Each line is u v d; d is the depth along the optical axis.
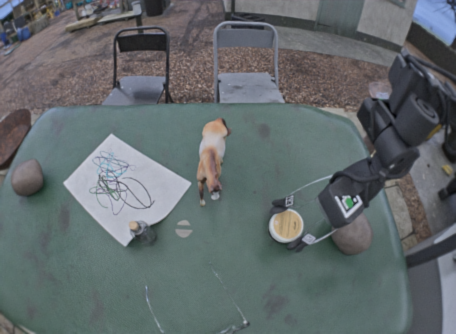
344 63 2.439
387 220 0.330
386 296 0.208
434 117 0.117
